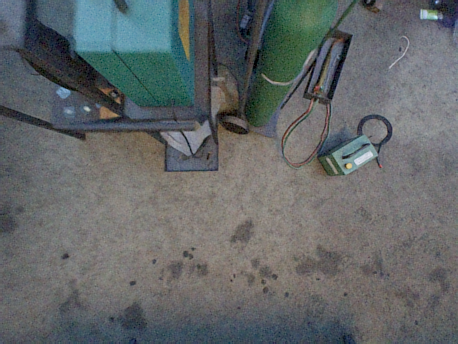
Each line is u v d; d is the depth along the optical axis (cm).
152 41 39.8
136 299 124.1
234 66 136.0
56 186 129.4
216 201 128.9
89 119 107.0
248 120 125.7
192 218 128.1
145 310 123.6
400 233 127.7
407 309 124.1
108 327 122.8
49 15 138.5
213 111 115.6
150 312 123.6
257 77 79.6
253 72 135.7
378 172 130.7
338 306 124.1
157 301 124.1
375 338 122.7
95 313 123.4
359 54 136.9
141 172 130.3
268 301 124.3
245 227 127.7
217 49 136.9
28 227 127.3
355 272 125.7
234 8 139.3
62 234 127.1
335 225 128.0
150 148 131.5
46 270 125.3
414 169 130.9
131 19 40.2
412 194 129.6
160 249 126.5
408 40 137.8
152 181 129.8
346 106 134.1
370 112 133.8
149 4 40.4
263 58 66.8
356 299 124.5
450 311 124.1
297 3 45.3
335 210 128.7
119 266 125.6
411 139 132.4
